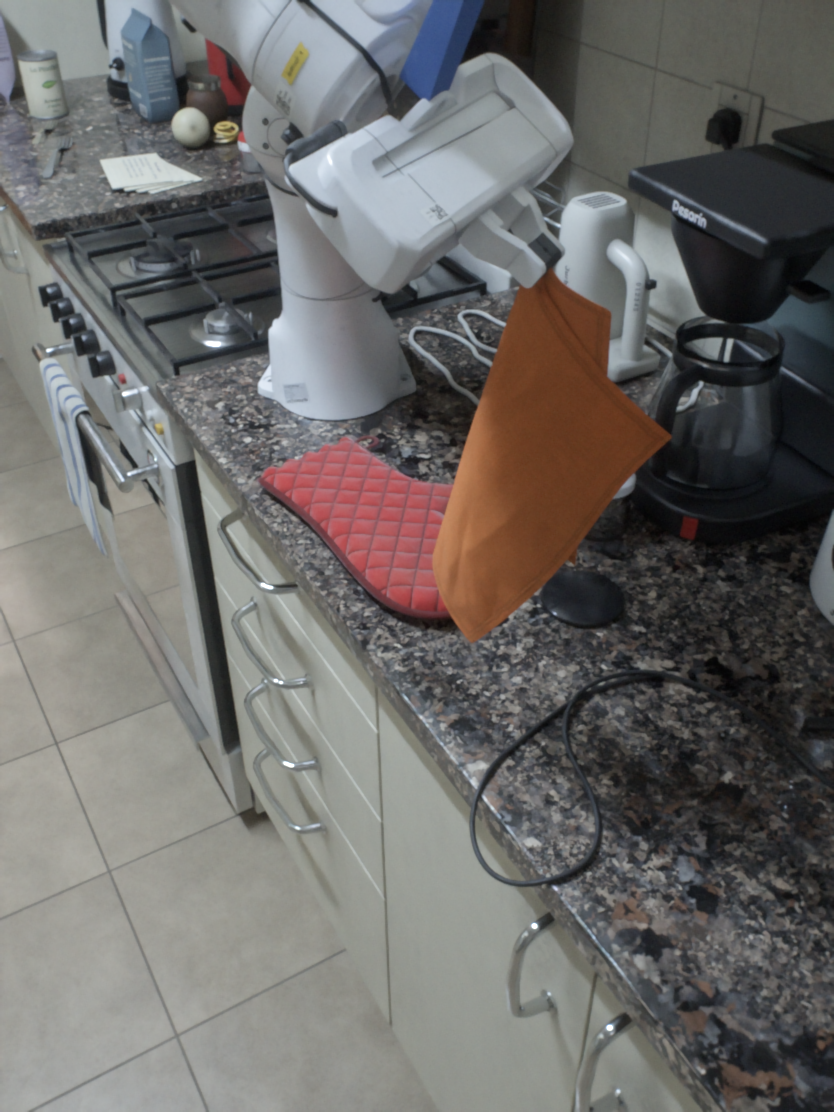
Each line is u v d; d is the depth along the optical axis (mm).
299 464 1121
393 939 1298
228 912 1766
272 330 1236
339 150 556
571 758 837
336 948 1713
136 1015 1629
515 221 639
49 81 2108
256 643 1434
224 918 1757
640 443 691
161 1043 1595
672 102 1279
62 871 1831
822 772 830
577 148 1458
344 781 1267
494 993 1036
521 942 829
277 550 1081
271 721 1505
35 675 2200
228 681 1695
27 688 2171
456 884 1033
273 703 1457
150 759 2022
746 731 863
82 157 1967
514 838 785
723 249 903
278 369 1251
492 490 698
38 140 2029
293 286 1172
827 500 1067
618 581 1011
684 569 1024
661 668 920
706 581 1010
